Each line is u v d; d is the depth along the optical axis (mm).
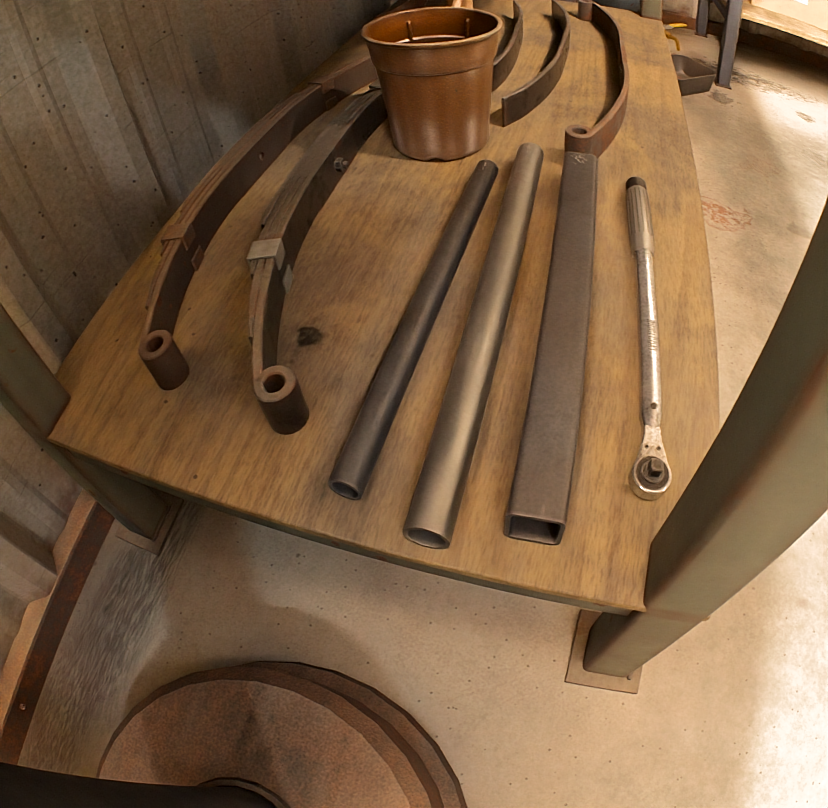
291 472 417
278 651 570
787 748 435
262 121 671
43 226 505
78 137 517
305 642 575
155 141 647
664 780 447
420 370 460
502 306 456
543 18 971
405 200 597
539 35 902
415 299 473
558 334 419
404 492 400
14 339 401
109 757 396
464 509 388
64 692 541
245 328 509
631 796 444
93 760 492
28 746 494
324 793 382
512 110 668
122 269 653
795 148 1075
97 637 584
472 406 401
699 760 452
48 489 587
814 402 151
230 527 661
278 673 457
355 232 572
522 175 555
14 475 527
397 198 601
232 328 511
